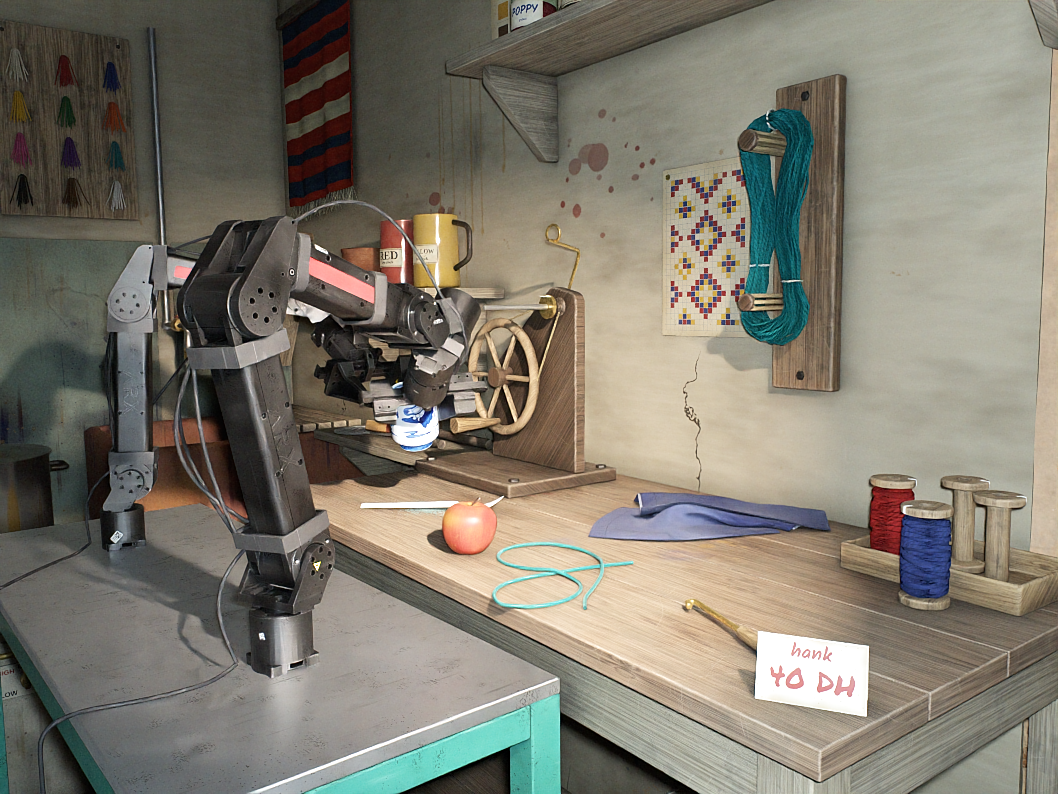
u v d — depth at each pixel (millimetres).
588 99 1564
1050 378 977
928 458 1097
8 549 1311
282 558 845
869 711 643
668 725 746
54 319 2380
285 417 835
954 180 1046
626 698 788
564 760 1761
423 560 1041
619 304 1536
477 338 1612
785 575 965
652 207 1454
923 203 1079
